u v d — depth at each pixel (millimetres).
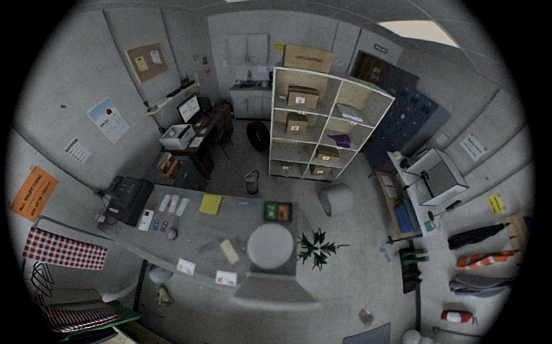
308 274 1341
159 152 1481
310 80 1095
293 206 877
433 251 951
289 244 667
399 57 1375
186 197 875
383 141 1994
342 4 656
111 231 624
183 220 774
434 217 972
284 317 1038
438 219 949
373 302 1037
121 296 658
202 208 825
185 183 1432
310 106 1110
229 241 726
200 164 1704
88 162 533
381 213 1808
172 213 794
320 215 1799
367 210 1845
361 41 1446
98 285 447
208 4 799
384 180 1920
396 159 1551
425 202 1000
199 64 1776
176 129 1479
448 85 640
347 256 1449
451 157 851
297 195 1979
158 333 689
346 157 1656
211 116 1925
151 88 1051
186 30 1091
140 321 706
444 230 848
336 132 1567
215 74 2437
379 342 655
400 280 1138
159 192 881
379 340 675
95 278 445
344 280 1268
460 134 659
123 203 648
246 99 2613
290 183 2101
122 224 680
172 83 1361
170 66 1189
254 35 1560
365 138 1225
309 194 1996
